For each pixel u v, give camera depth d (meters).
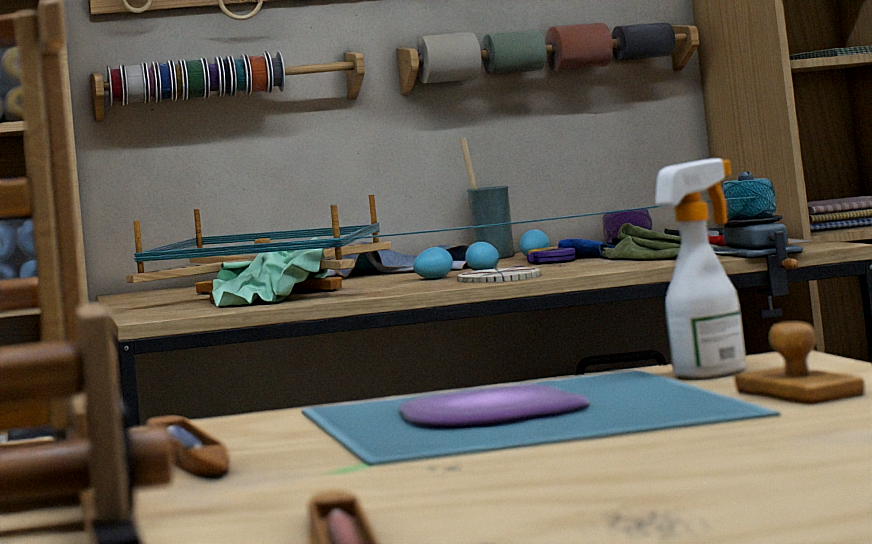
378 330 3.035
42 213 1.097
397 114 3.079
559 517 0.980
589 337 3.093
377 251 2.843
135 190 2.993
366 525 0.930
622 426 1.231
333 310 2.418
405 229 3.060
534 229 3.097
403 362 3.036
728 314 1.456
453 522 0.993
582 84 3.137
